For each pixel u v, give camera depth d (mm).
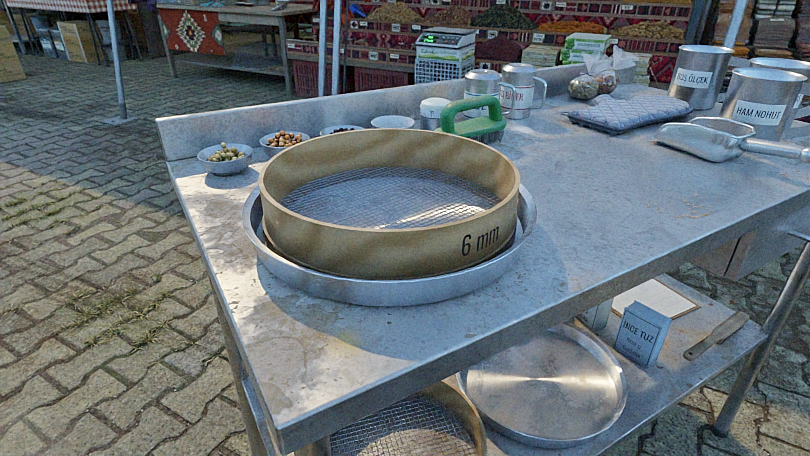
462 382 981
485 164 627
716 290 1885
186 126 760
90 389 1424
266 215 499
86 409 1363
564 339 1096
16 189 2647
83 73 5322
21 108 4068
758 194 680
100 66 5674
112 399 1396
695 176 736
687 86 1056
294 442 350
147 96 4455
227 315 457
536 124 966
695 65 1032
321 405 352
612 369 989
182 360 1529
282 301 458
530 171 748
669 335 1115
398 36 4168
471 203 602
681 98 1074
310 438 357
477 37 3861
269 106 816
